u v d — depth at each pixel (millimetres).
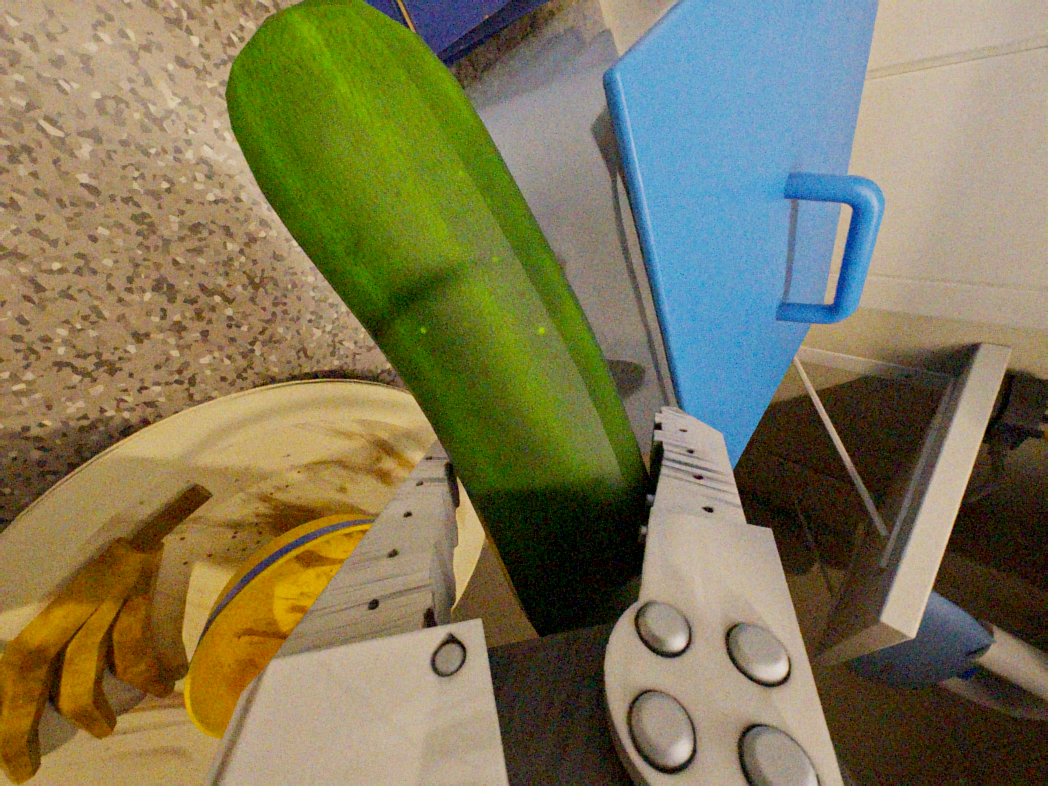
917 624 245
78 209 143
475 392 70
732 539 55
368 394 215
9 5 121
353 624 58
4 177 130
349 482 240
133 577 161
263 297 191
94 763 180
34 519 140
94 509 151
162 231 160
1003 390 309
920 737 585
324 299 210
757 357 230
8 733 145
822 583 733
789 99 148
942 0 194
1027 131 212
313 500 227
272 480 208
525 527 82
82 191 142
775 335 245
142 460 156
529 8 208
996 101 210
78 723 165
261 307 191
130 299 159
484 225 60
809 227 223
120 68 140
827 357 421
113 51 138
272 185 57
